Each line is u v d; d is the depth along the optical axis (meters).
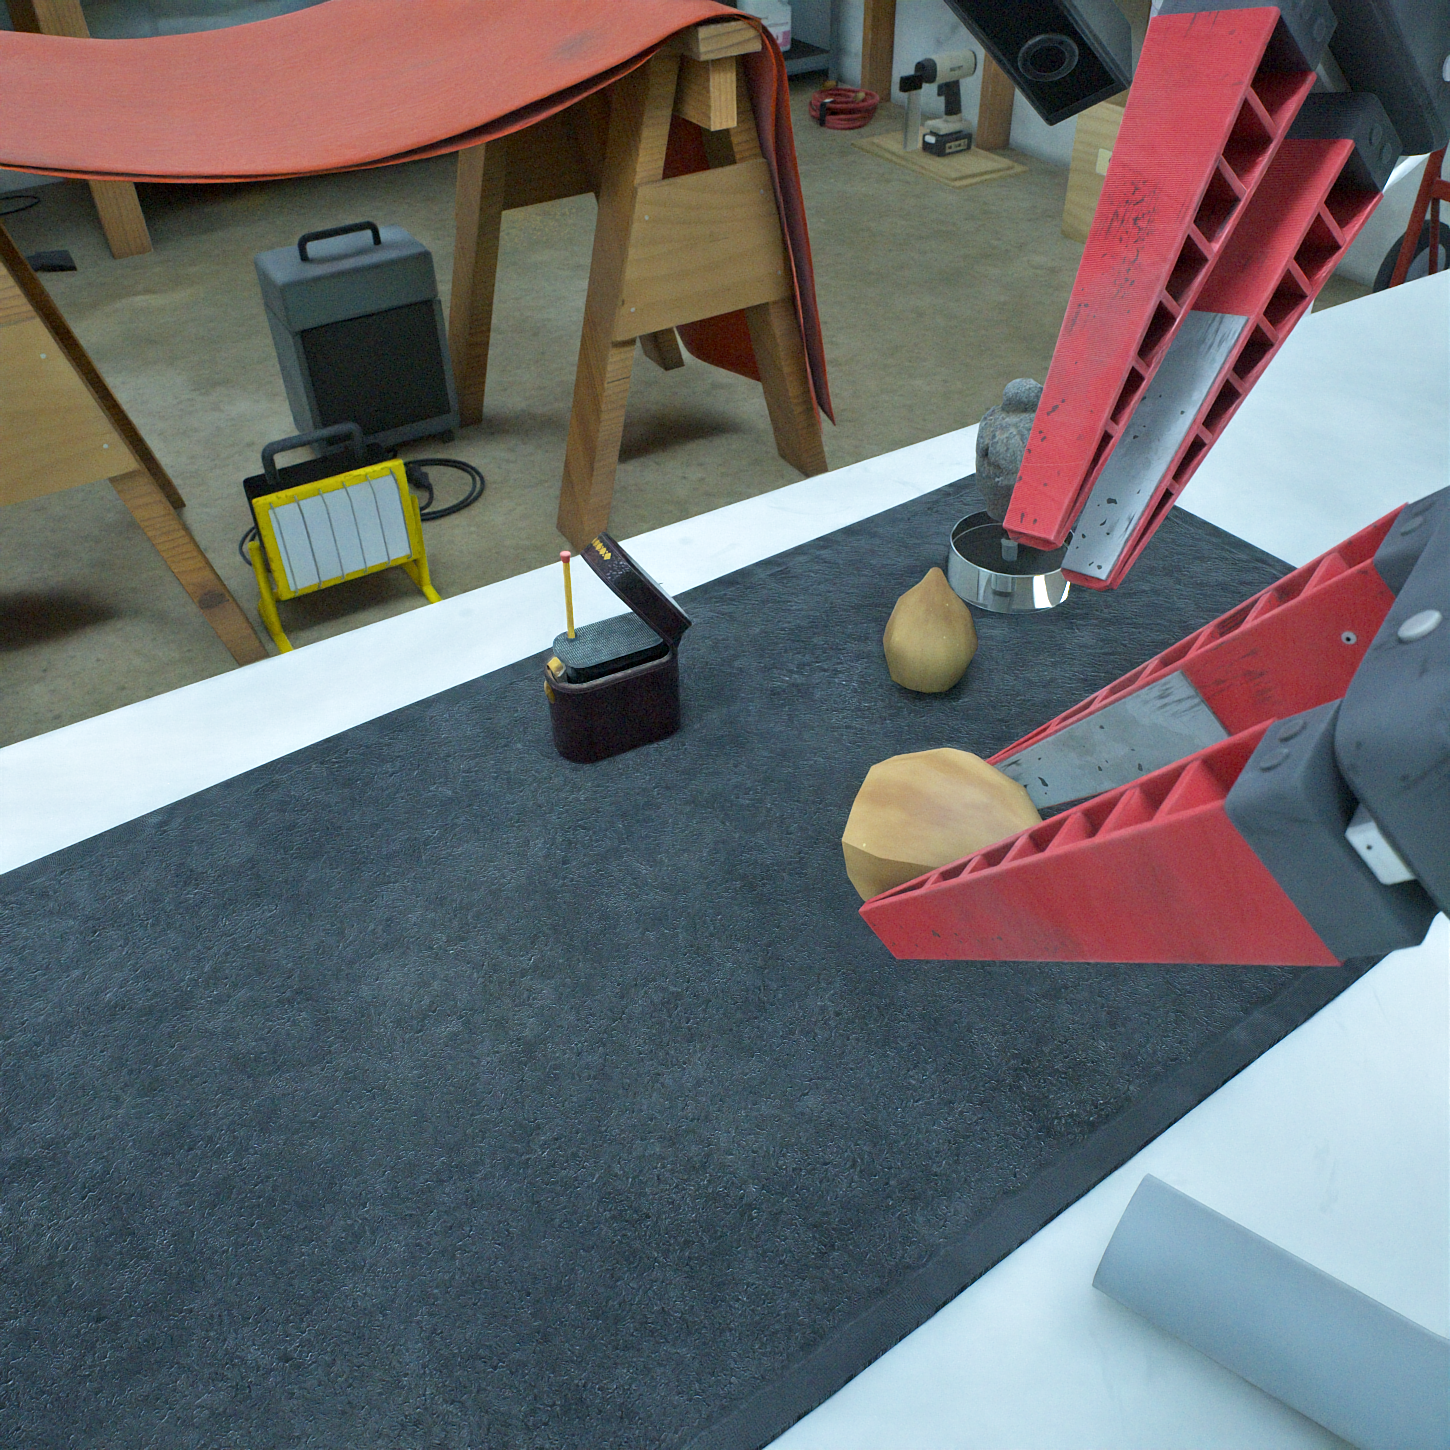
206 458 2.239
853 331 2.583
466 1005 0.419
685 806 0.487
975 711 0.526
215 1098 0.394
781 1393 0.325
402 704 0.543
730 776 0.499
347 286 2.025
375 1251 0.355
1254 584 0.590
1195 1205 0.324
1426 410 0.725
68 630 1.859
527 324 2.640
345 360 2.090
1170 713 0.268
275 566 1.702
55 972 0.432
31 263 2.897
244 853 0.473
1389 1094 0.392
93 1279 0.350
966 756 0.297
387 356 2.123
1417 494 0.657
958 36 3.486
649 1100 0.390
